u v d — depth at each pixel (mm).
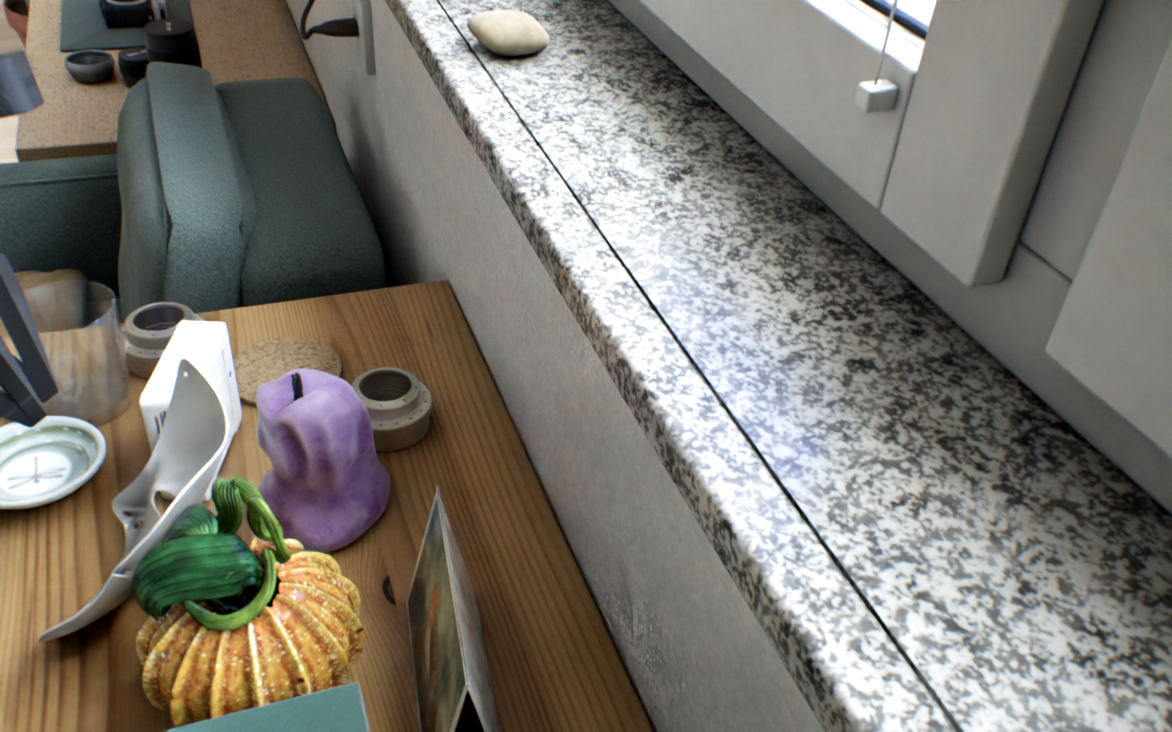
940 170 501
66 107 1722
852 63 553
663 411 480
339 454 730
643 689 671
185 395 733
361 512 758
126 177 1245
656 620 626
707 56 705
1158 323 401
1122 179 406
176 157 1176
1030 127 451
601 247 592
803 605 393
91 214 1522
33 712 656
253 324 980
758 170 673
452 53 810
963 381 505
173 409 740
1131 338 413
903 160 525
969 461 460
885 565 411
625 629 686
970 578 408
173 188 1120
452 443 859
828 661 374
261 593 598
